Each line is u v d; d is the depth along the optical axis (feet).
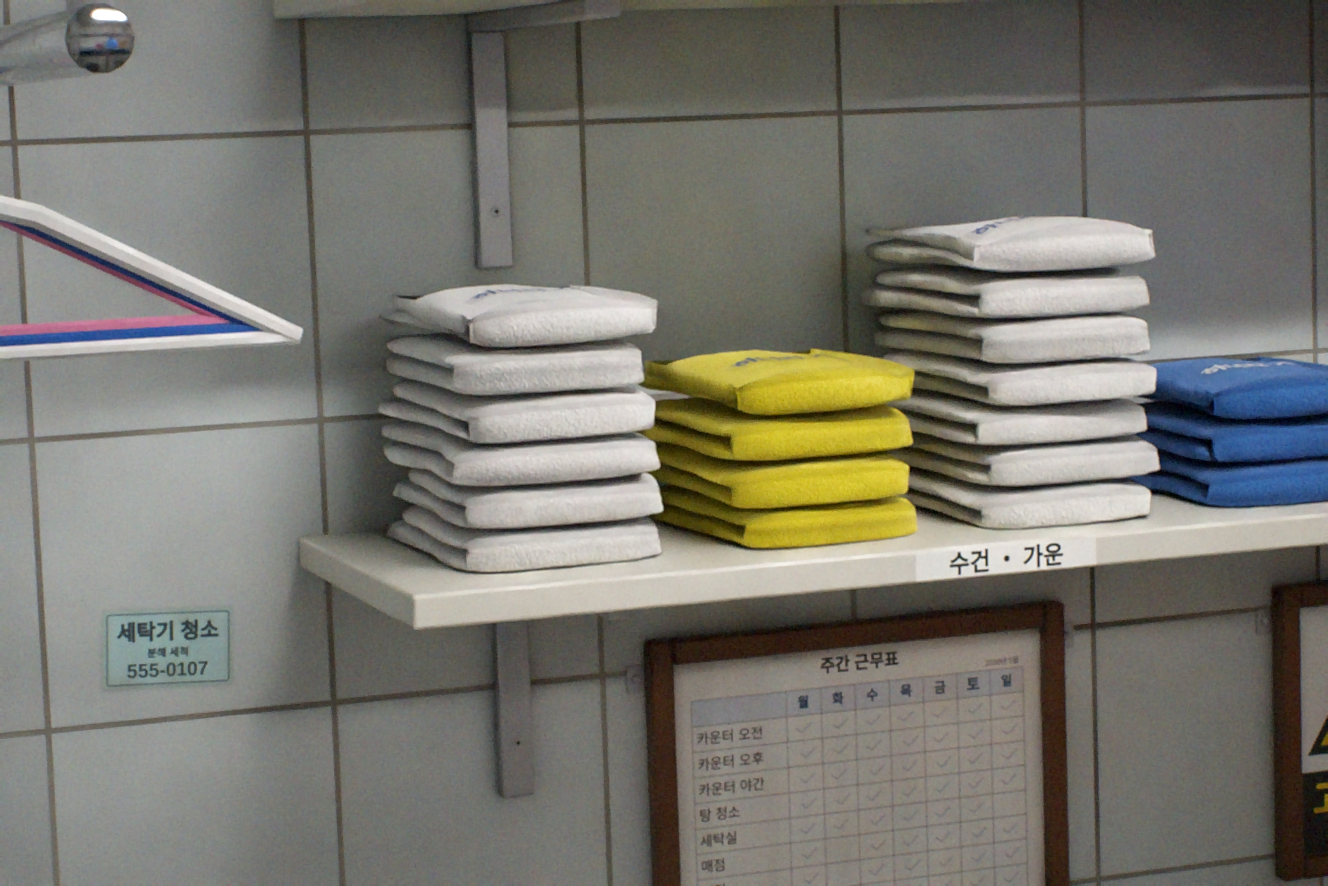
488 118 7.031
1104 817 7.796
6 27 4.039
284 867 7.065
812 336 7.400
